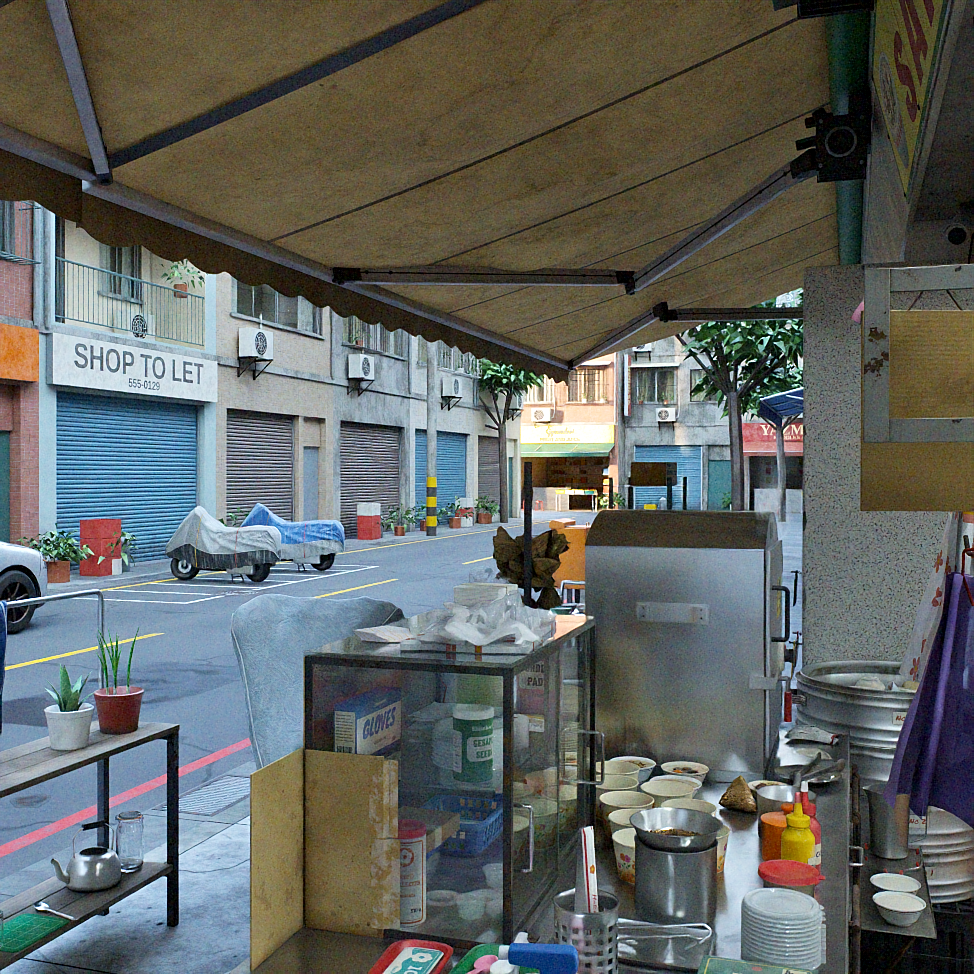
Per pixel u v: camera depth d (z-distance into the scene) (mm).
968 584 1136
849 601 4035
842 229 6443
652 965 1792
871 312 1105
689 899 1945
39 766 3320
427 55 3111
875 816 3124
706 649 2896
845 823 2538
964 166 3257
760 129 4624
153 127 3117
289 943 1884
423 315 5942
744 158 4907
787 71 4049
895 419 1102
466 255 5165
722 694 2884
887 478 1128
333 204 4055
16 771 3264
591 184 4412
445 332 6354
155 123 3095
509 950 1318
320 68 3027
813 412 4071
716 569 2886
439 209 4345
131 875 3741
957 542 1184
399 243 4619
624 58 3466
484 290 5857
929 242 3951
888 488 1128
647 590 2944
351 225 4327
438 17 2944
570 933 1676
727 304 8068
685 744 2915
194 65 2794
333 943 1885
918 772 1114
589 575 2994
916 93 2838
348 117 3325
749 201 4680
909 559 3969
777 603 3111
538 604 3670
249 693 4279
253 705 4248
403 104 3313
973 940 3341
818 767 2961
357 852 1916
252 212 3931
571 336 7583
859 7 2663
